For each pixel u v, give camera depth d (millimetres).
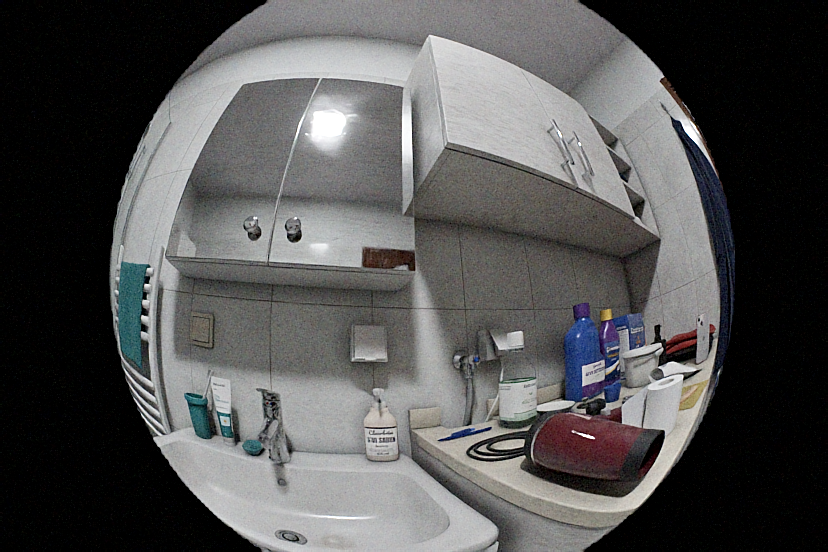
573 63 1103
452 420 658
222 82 681
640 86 732
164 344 430
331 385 590
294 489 375
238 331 543
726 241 354
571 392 651
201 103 621
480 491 300
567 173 621
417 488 387
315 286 635
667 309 846
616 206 695
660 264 906
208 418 435
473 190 660
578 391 632
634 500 78
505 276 838
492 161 551
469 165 565
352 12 829
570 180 616
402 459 523
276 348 569
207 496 186
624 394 533
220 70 688
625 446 143
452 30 1034
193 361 466
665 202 841
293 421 530
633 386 561
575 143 712
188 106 588
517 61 1224
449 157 540
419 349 687
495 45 1121
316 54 888
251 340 550
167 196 518
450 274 775
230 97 682
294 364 574
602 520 92
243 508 257
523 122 625
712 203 438
